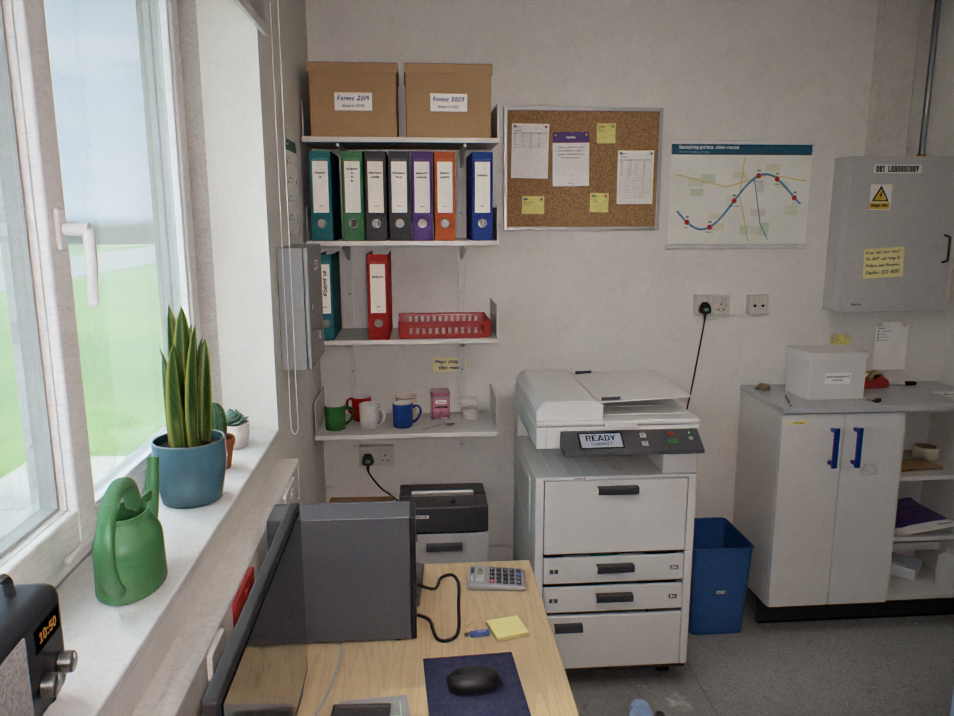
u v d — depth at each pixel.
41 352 1.211
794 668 2.801
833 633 3.035
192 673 1.144
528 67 2.914
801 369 2.995
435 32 2.862
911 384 3.209
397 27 2.848
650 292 3.122
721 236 3.101
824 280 3.172
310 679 1.510
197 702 1.156
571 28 2.900
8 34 1.122
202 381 1.593
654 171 3.018
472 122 2.647
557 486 2.526
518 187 2.986
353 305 3.020
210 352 2.079
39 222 1.176
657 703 2.601
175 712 1.057
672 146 3.016
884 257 3.030
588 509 2.551
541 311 3.100
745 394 3.191
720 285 3.141
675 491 2.564
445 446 3.175
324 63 2.565
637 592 2.625
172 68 1.876
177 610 1.237
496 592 1.857
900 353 3.263
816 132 3.054
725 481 3.311
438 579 1.902
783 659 2.858
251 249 2.036
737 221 3.095
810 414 2.873
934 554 3.302
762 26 2.957
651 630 2.657
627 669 2.796
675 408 2.657
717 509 3.333
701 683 2.712
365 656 1.589
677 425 2.525
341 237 2.934
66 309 1.236
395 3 2.831
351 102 2.599
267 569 1.053
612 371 3.173
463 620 1.729
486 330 2.790
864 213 2.989
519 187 2.986
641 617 2.644
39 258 1.187
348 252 2.924
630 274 3.101
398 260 3.013
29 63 1.133
